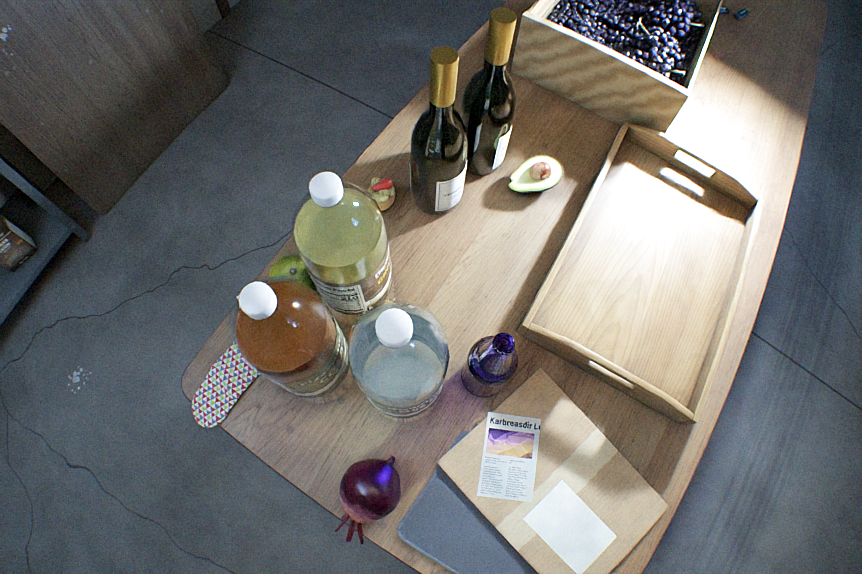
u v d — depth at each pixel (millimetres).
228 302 1540
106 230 1632
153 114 1634
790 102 956
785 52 1023
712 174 823
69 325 1498
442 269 787
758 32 1044
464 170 736
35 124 1259
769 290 1581
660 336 741
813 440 1382
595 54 791
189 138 1778
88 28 1258
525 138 883
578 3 961
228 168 1725
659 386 712
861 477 1329
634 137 862
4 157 1428
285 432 692
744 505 1314
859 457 1354
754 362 1485
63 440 1355
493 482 665
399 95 1852
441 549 634
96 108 1422
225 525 1292
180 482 1332
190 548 1261
